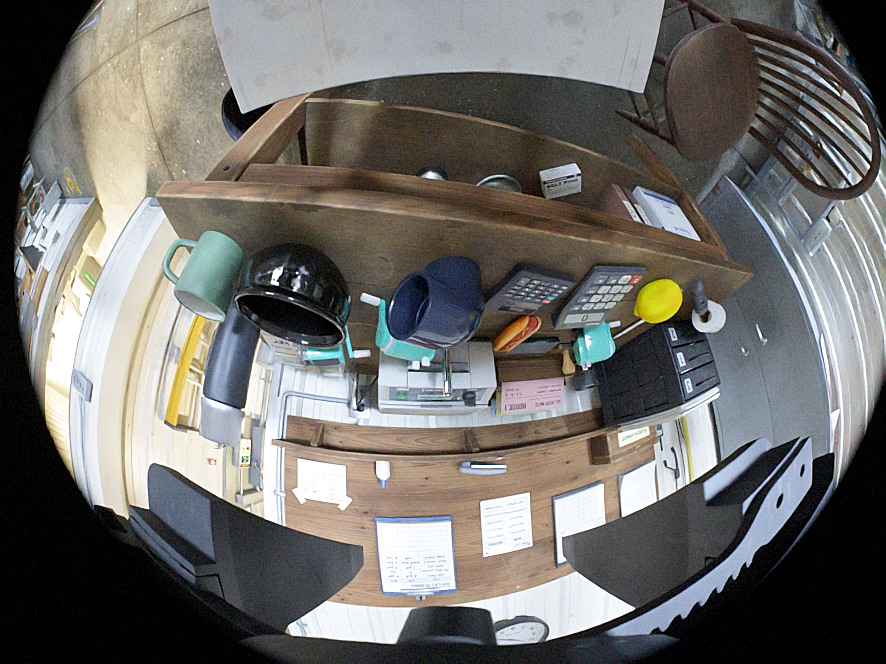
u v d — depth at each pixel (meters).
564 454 0.769
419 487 0.628
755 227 0.870
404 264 0.339
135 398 0.568
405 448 0.700
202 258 0.231
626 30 0.128
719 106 0.416
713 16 0.276
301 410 0.708
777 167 0.851
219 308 0.236
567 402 0.934
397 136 0.566
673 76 0.381
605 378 0.786
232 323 0.330
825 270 0.495
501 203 0.388
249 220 0.257
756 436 0.575
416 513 0.570
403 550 0.469
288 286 0.244
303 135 0.580
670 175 0.762
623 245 0.336
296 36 0.126
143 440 0.506
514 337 0.492
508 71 0.165
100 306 0.490
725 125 0.453
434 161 0.627
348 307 0.311
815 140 0.418
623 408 0.678
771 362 0.655
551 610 0.329
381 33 0.137
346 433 0.682
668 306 0.370
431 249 0.319
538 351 0.626
